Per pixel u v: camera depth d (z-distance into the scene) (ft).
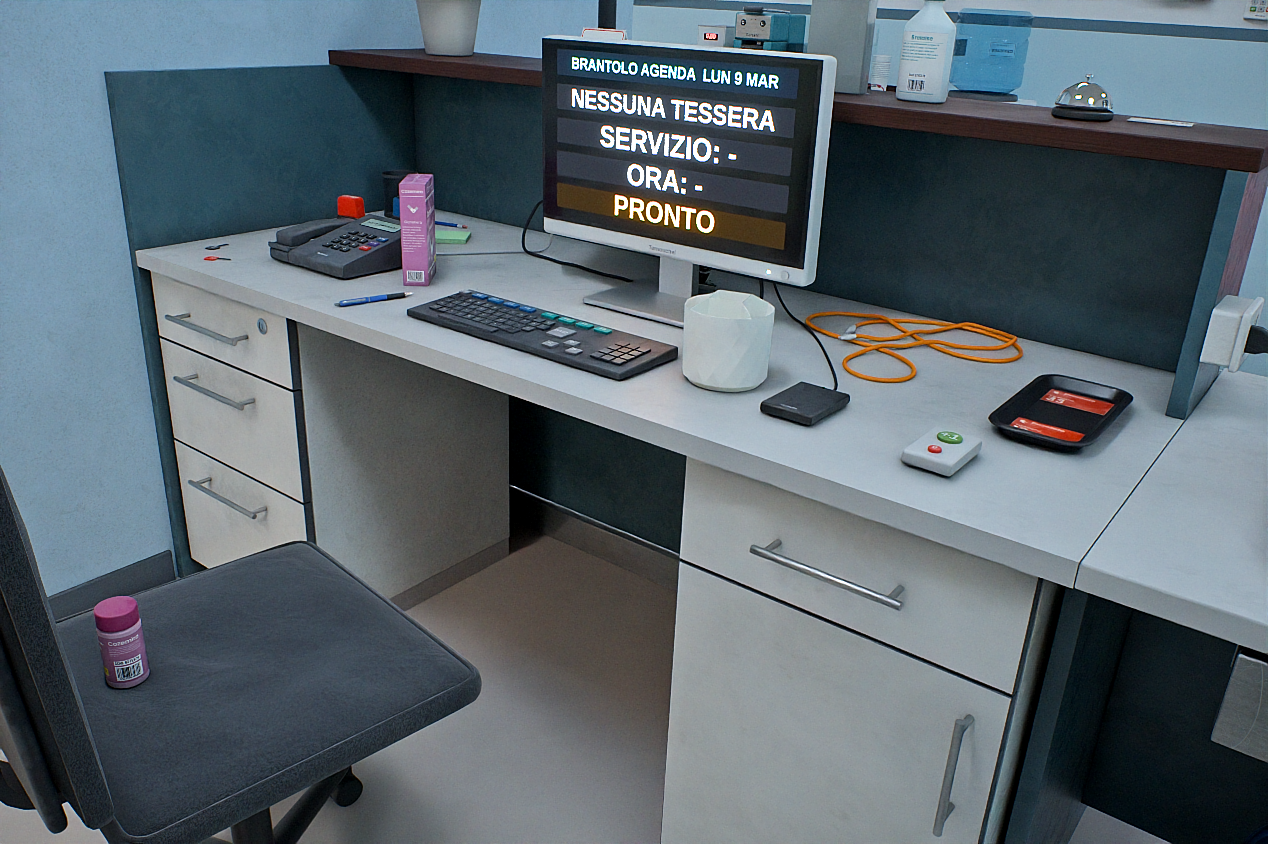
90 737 3.124
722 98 5.124
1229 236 4.194
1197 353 4.394
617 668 6.671
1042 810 4.212
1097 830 5.504
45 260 6.127
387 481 6.706
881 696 3.990
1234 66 11.268
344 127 7.462
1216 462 4.084
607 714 6.238
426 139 7.940
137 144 6.295
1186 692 4.820
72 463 6.595
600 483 7.844
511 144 7.417
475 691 4.116
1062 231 5.267
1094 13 11.970
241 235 6.975
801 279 5.184
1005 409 4.355
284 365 5.903
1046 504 3.665
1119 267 5.148
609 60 5.456
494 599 7.363
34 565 2.854
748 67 4.985
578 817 5.442
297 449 6.074
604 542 7.883
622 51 5.392
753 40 13.307
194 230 6.748
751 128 5.077
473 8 7.032
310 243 6.312
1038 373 5.009
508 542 7.895
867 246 5.953
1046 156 5.211
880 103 5.082
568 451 7.959
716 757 4.647
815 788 4.335
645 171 5.537
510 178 7.517
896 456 4.001
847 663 4.046
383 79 7.621
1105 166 5.054
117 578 7.024
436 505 7.140
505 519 7.791
